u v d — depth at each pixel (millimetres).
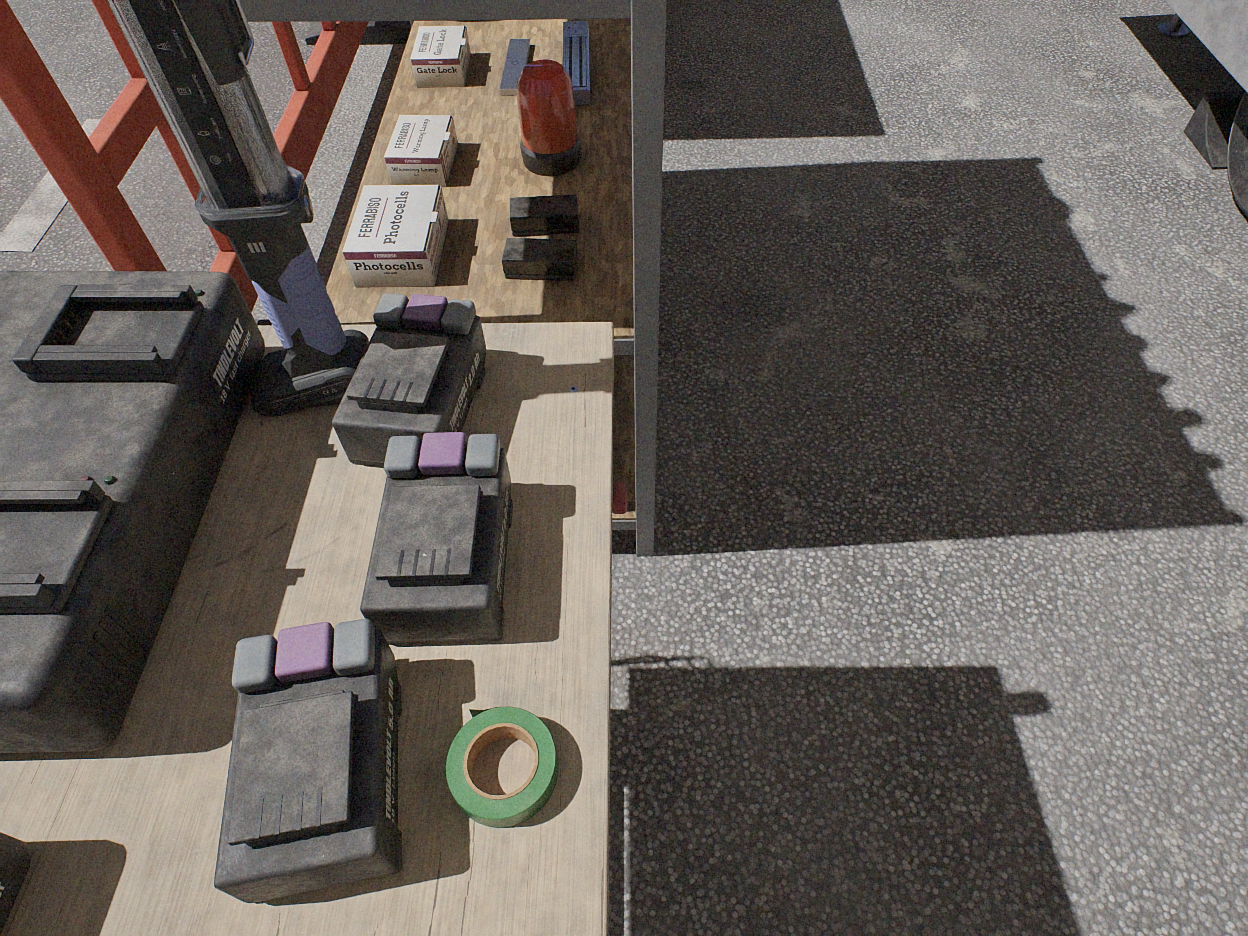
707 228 2081
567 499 590
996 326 1844
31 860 450
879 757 1262
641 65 778
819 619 1406
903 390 1729
